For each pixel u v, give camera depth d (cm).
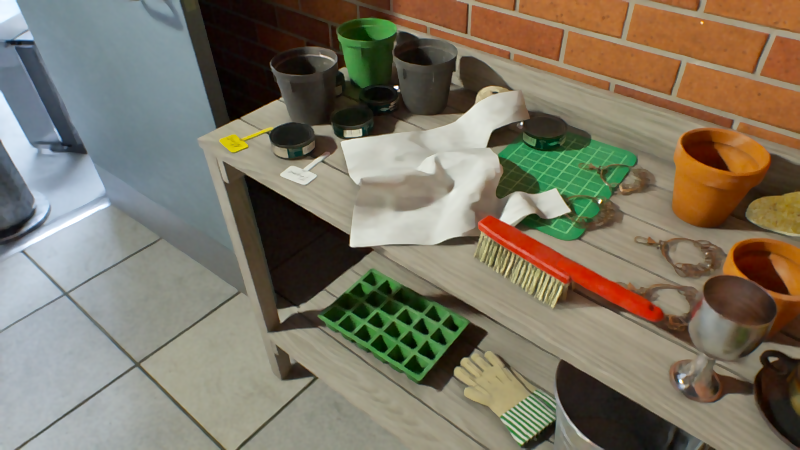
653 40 98.3
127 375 164.9
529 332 75.6
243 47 182.3
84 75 170.3
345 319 145.8
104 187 218.6
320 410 155.7
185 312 182.7
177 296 188.0
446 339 143.7
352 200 96.6
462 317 145.2
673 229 90.1
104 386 162.5
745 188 82.4
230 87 201.3
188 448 147.8
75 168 244.6
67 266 199.2
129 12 132.7
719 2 88.8
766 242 73.1
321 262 199.4
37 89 230.9
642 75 102.7
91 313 182.8
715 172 81.4
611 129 108.4
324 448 147.3
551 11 107.6
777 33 86.4
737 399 67.1
